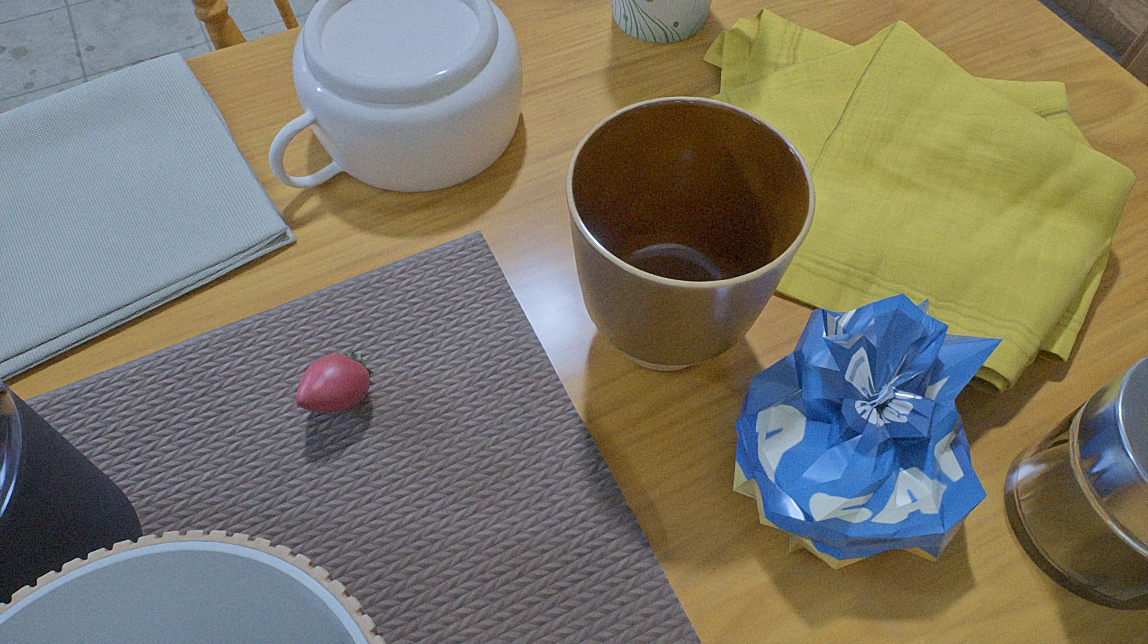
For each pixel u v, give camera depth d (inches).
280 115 15.24
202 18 28.60
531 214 13.96
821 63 15.10
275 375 12.12
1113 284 13.21
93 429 11.63
